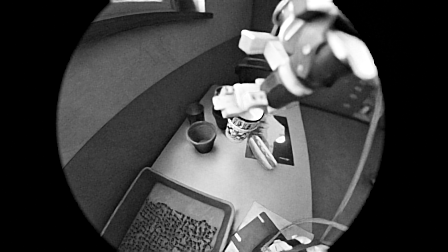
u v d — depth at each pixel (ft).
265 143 1.647
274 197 1.144
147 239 0.832
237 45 4.195
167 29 1.087
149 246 0.790
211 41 2.152
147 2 1.131
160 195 1.152
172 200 1.124
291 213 1.010
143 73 1.009
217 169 1.398
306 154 1.492
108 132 0.800
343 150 4.388
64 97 0.453
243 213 1.052
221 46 2.705
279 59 0.484
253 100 0.505
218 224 0.976
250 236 0.850
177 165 1.428
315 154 4.377
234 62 4.401
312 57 0.300
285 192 1.171
